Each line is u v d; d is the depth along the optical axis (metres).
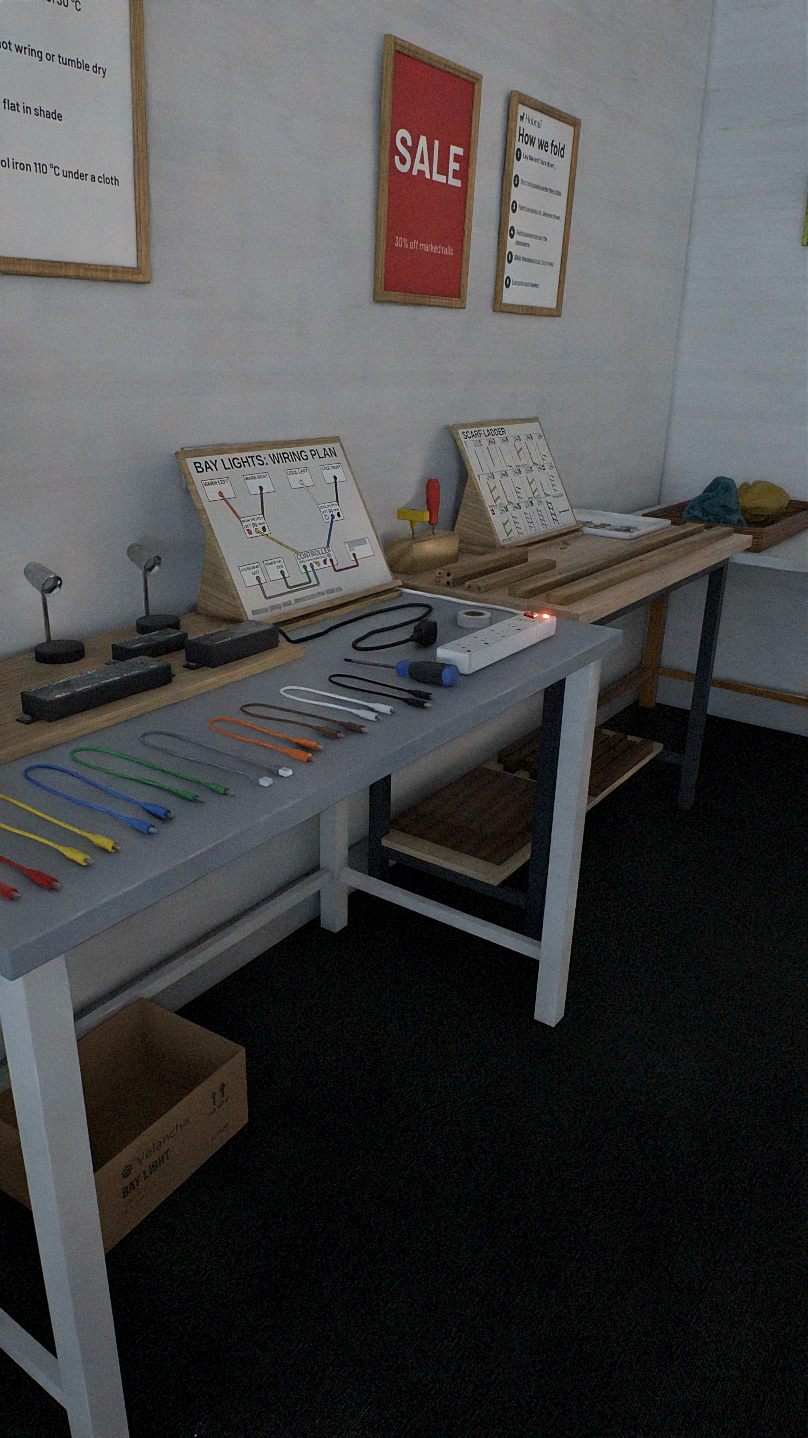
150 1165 1.568
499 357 2.578
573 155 2.599
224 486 1.704
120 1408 1.125
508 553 2.255
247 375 1.855
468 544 2.473
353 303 2.055
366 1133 1.774
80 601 1.660
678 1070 1.948
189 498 1.808
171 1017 1.821
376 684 1.475
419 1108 1.837
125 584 1.732
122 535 1.701
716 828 2.952
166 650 1.527
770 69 3.133
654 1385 1.339
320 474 1.905
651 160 3.051
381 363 2.178
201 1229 1.569
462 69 2.115
